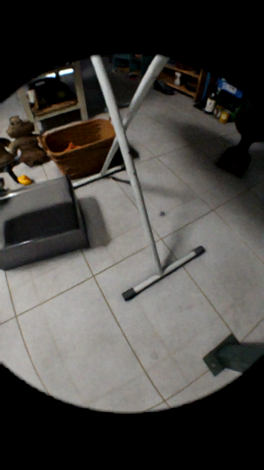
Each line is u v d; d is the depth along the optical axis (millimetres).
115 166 952
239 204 816
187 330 531
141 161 978
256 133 678
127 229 734
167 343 511
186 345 507
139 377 459
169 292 597
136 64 1965
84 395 425
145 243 698
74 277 623
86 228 735
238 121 720
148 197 831
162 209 792
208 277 624
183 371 466
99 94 1602
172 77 1715
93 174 917
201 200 824
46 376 449
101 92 1638
